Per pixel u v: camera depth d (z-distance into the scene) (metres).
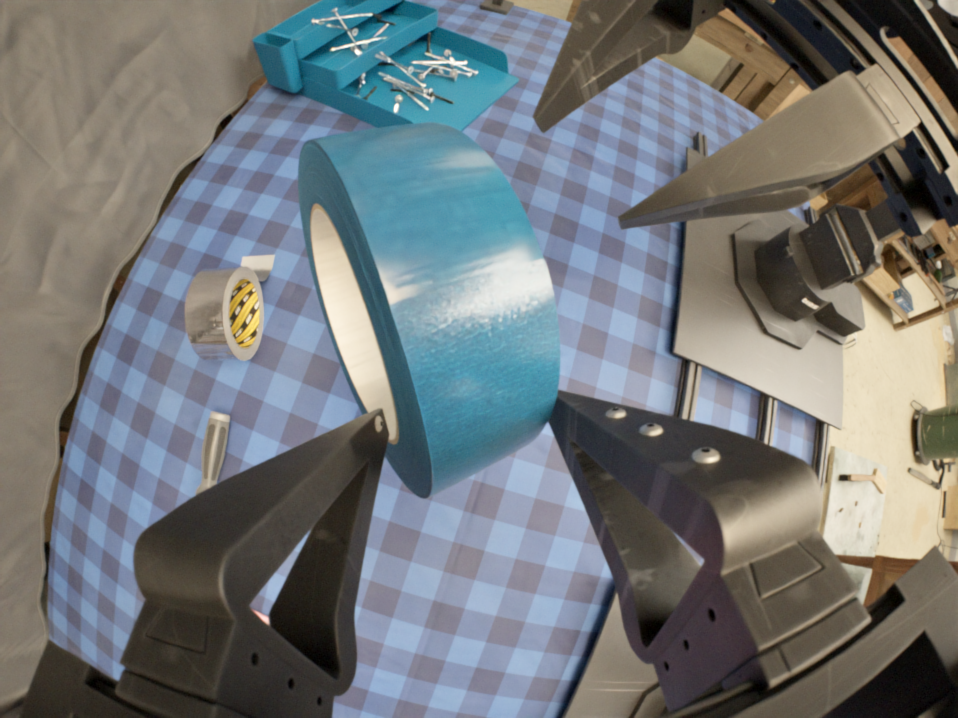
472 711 0.318
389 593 0.345
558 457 0.403
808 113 0.054
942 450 1.163
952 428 1.094
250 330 0.377
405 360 0.070
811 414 0.437
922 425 1.348
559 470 0.400
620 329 0.449
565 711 0.309
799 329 0.457
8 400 0.221
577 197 0.490
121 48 0.212
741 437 0.055
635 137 0.543
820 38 0.066
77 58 0.163
